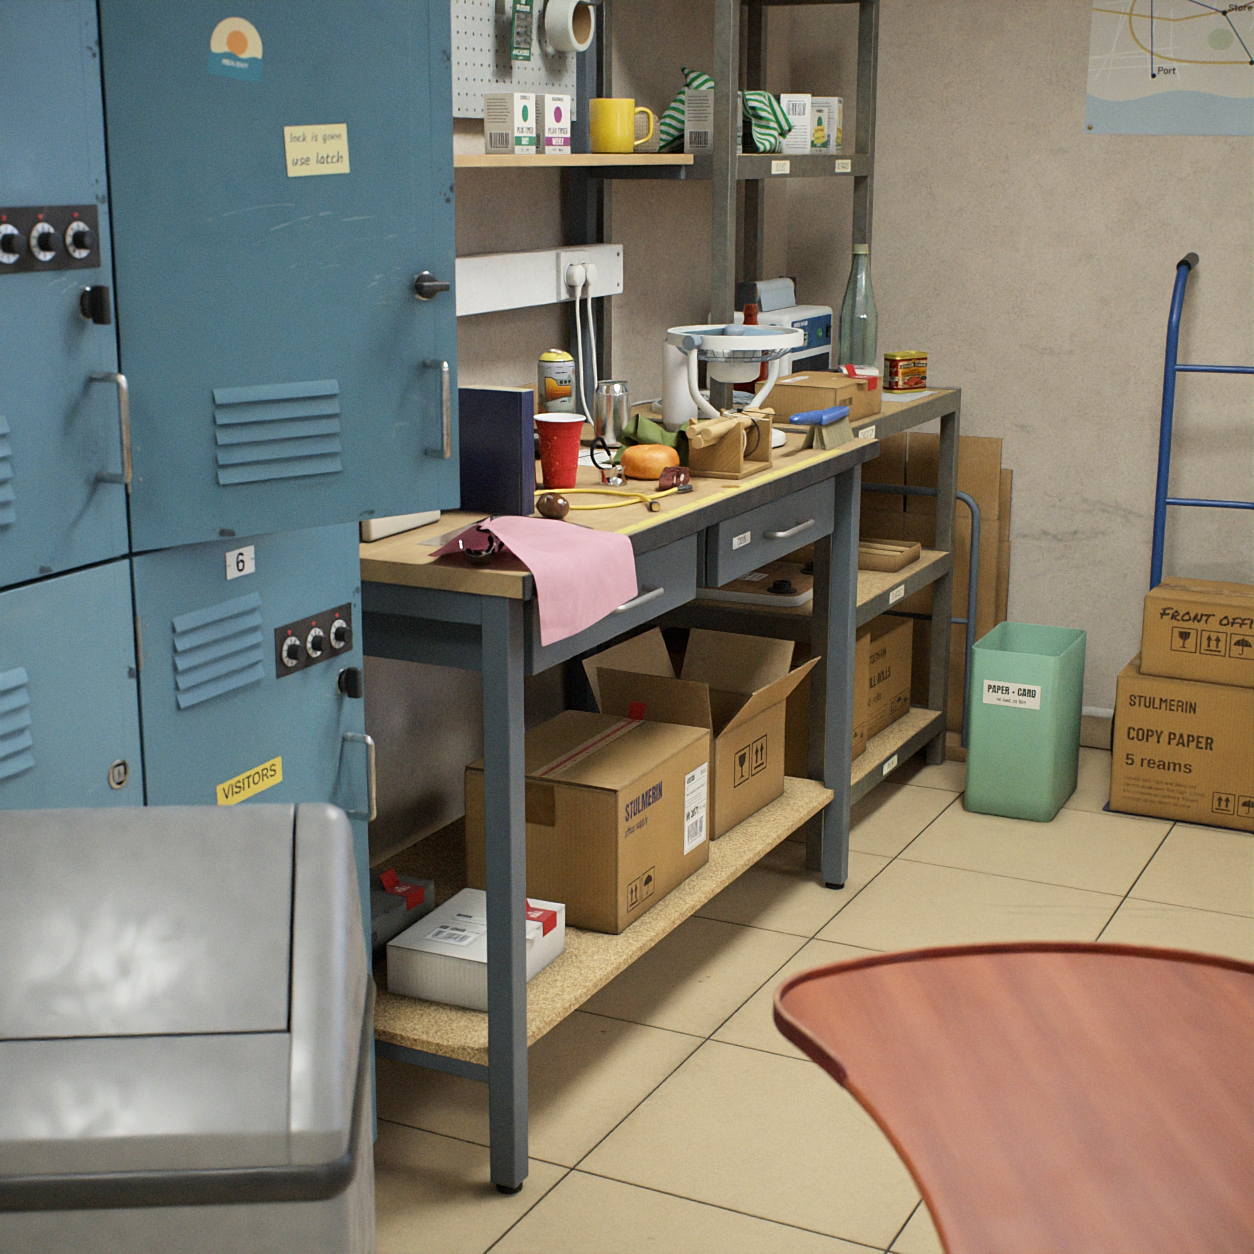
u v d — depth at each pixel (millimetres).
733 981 3316
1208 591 4072
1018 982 1562
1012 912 3618
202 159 1971
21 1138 1448
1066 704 4118
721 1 3529
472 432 2795
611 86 3695
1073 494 4513
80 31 1854
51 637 1910
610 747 3144
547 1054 3047
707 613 3815
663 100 4023
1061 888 3736
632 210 3952
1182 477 4392
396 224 2129
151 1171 1458
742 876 3796
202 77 1954
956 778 4391
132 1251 1475
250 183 2009
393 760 3369
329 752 2366
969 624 4427
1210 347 4304
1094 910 3628
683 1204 2613
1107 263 4366
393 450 2182
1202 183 4237
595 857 2980
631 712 3300
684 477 3035
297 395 2085
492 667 2461
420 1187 2655
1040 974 1578
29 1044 1480
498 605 2437
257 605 2194
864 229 4289
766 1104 2888
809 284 4694
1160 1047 1449
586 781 2973
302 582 2277
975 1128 1329
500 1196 2632
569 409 3387
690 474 3129
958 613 4567
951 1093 1378
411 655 2621
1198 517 4395
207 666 2133
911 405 4013
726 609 3809
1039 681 4034
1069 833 4038
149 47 1913
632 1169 2702
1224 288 4264
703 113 3683
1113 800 4153
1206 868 3842
